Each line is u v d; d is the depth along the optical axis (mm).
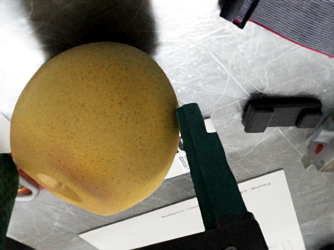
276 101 273
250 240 100
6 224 166
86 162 160
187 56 234
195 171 143
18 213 343
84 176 162
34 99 167
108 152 161
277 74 257
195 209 384
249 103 272
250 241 100
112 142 161
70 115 159
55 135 159
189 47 229
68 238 394
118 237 406
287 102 274
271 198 390
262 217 422
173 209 377
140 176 172
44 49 215
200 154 149
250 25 223
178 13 210
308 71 260
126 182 169
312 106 277
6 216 169
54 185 193
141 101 169
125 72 172
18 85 232
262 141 314
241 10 201
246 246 99
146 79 177
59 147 159
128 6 202
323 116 301
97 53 177
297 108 276
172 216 388
